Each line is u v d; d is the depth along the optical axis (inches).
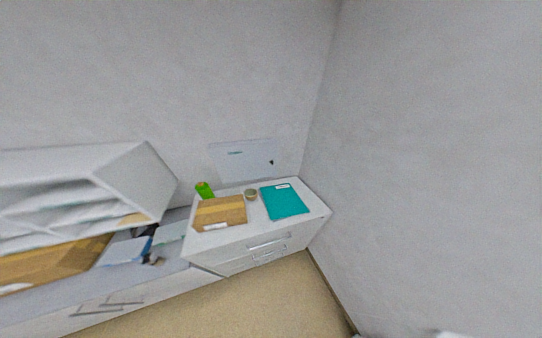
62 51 13.51
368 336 28.67
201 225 21.88
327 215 28.08
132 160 17.23
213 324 34.76
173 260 23.60
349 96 19.20
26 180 10.76
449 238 13.02
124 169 15.63
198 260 23.54
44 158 14.73
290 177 40.42
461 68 10.10
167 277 24.01
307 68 21.39
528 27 7.72
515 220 9.56
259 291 40.70
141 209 16.71
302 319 35.53
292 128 28.77
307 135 31.49
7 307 18.30
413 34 11.96
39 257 19.55
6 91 14.19
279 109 24.84
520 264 9.80
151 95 17.97
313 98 25.34
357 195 22.20
